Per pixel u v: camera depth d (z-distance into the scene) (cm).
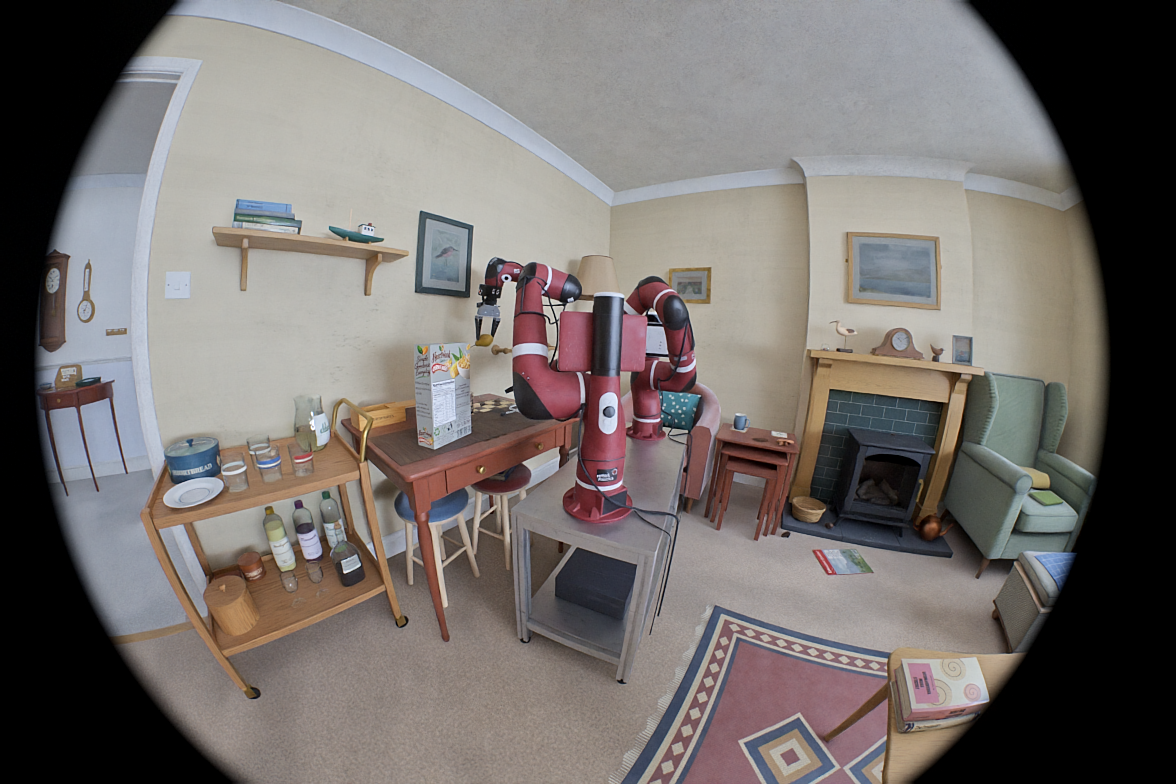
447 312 142.6
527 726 57.2
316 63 69.7
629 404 213.4
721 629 90.2
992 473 76.2
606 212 254.8
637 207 245.0
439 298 138.0
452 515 100.5
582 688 70.9
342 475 71.6
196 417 61.6
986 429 91.1
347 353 105.8
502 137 152.9
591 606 90.2
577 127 156.5
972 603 55.3
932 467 118.7
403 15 70.2
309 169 81.9
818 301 164.3
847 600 89.6
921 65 51.1
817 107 104.0
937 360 113.2
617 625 83.8
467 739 50.7
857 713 34.6
